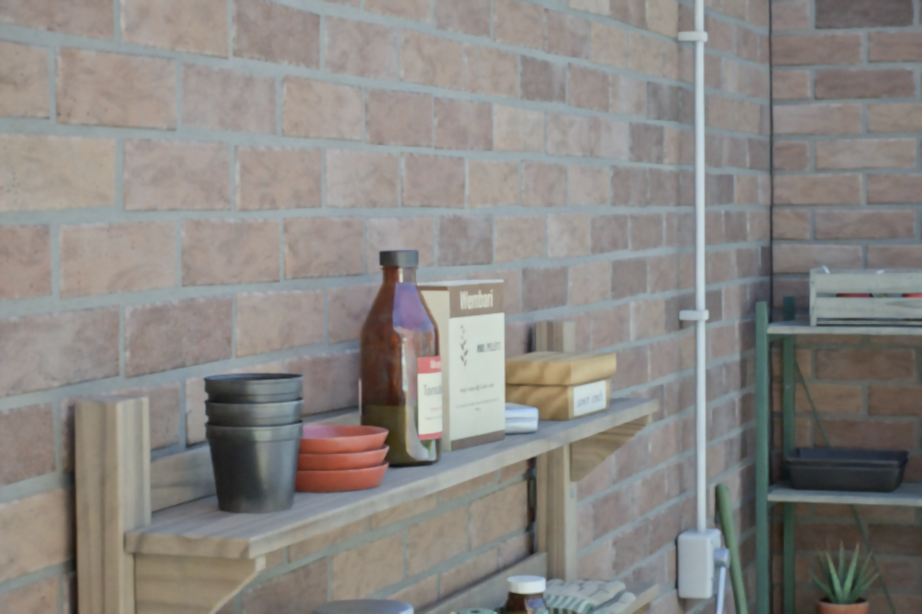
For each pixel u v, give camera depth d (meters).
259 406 1.830
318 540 2.272
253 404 1.829
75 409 1.754
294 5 2.212
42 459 1.745
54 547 1.759
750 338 4.320
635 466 3.488
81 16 1.798
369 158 2.403
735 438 4.201
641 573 3.530
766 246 4.465
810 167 4.479
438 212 2.619
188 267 1.986
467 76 2.709
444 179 2.629
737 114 4.191
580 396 2.658
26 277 1.719
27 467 1.723
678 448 3.767
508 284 2.871
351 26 2.353
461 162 2.688
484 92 2.772
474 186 2.739
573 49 3.144
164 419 1.944
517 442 2.387
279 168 2.173
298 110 2.214
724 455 4.110
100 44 1.832
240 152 2.087
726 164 4.111
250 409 1.830
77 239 1.795
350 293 2.355
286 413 1.843
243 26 2.092
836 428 4.484
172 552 1.730
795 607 4.533
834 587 4.317
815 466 4.250
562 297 3.102
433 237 2.598
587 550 3.239
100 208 1.834
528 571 2.855
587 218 3.218
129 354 1.879
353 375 2.361
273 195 2.160
